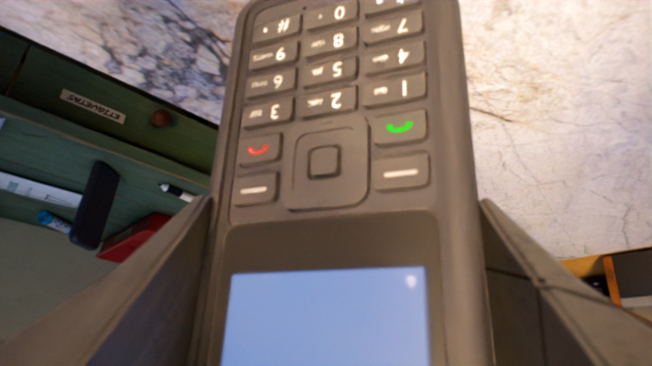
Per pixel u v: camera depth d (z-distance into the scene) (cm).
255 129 10.0
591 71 30.3
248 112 10.1
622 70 30.1
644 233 55.2
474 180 8.3
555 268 6.8
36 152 70.1
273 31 10.9
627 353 5.3
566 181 44.5
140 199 84.7
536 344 6.6
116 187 74.0
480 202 9.0
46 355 5.3
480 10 26.3
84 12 28.4
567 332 5.8
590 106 33.7
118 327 5.9
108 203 72.1
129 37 30.2
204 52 31.0
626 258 68.2
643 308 66.1
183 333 8.0
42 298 100.6
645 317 71.4
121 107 75.8
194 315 8.5
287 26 10.7
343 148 8.9
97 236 69.6
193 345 8.3
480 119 36.0
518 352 7.2
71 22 29.3
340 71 9.6
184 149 81.6
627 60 29.2
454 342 6.8
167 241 7.6
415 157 8.2
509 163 42.0
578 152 39.6
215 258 9.0
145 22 28.8
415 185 8.0
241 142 9.9
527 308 6.8
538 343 6.5
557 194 47.2
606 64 29.7
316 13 10.5
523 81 31.6
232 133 10.2
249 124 10.0
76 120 70.2
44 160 72.4
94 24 29.3
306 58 10.2
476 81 31.9
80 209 67.1
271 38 10.8
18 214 96.4
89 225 68.0
